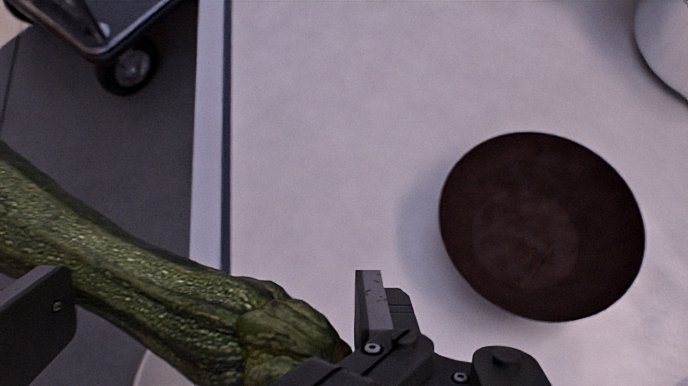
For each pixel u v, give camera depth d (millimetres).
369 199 525
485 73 583
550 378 453
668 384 449
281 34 611
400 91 576
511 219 511
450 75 583
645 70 581
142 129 1589
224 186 534
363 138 553
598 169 487
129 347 1329
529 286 484
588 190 498
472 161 496
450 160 540
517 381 90
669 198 518
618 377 452
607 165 480
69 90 1653
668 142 544
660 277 486
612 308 476
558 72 582
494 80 579
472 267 477
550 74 581
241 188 532
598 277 466
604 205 488
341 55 597
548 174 512
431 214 517
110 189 1509
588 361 458
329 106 570
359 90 577
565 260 493
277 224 516
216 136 561
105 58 1356
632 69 582
